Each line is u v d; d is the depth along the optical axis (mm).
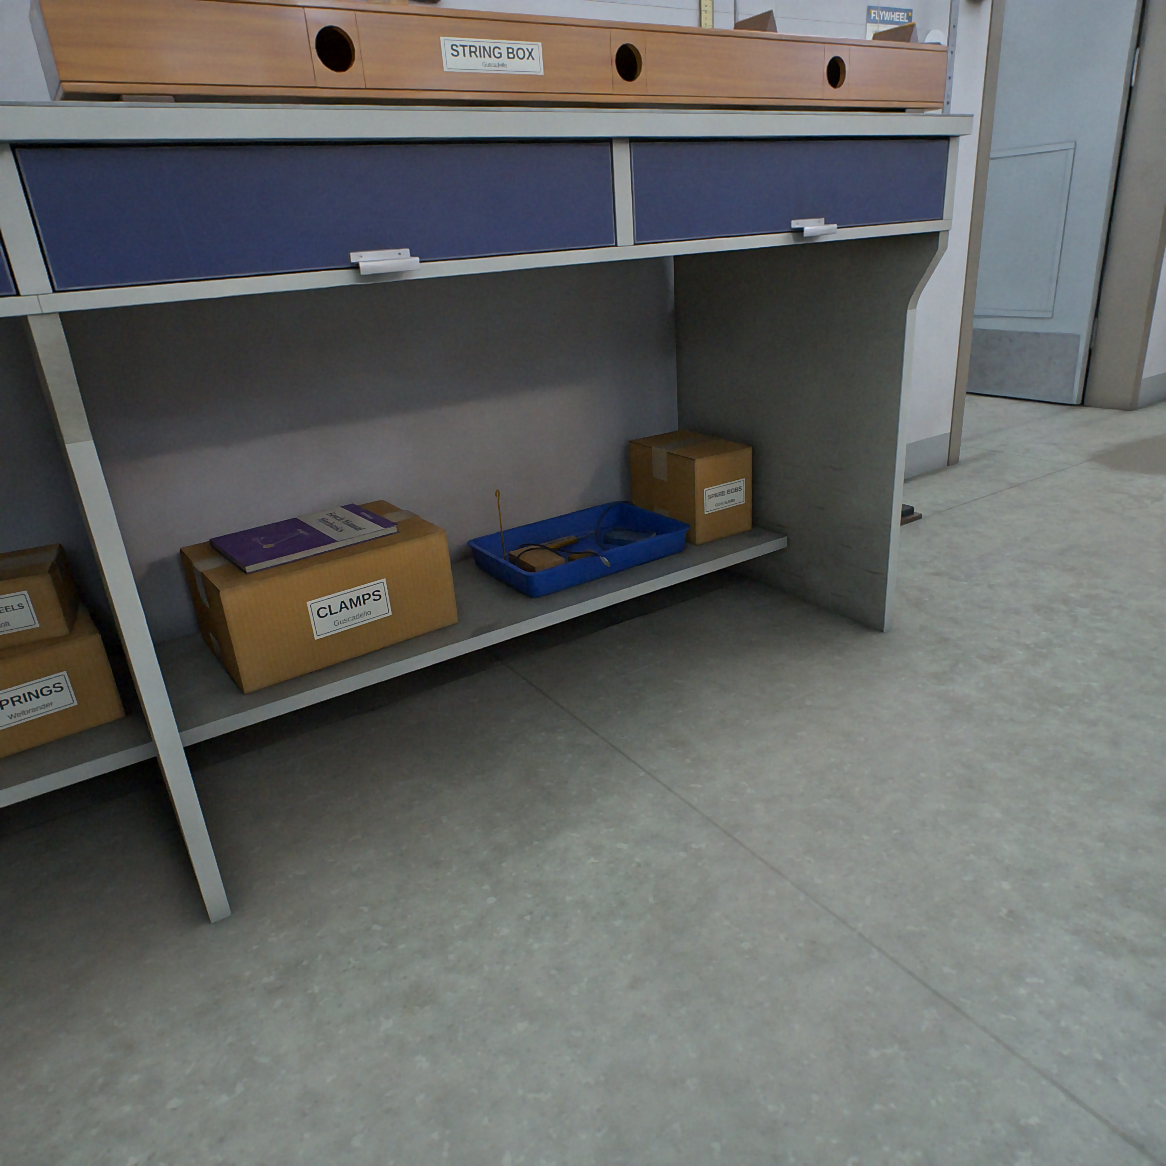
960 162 2111
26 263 654
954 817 1033
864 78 1090
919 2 1891
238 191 719
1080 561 1736
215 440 1352
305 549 1221
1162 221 2692
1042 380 3098
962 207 2162
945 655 1409
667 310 1756
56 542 1271
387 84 783
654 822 1062
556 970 858
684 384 1781
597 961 865
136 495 1312
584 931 904
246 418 1368
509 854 1025
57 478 1249
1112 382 2940
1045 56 2811
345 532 1282
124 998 862
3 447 1202
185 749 1295
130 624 815
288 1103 743
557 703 1349
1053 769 1107
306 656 1229
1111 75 2667
